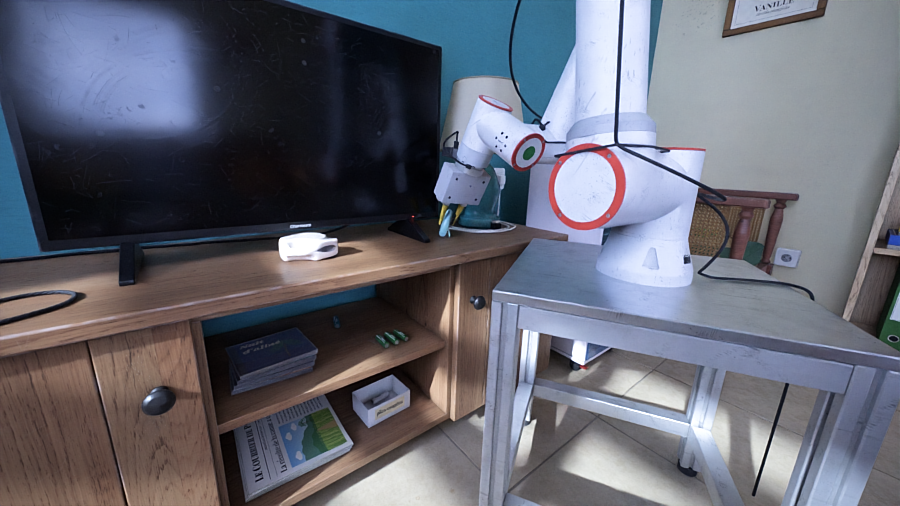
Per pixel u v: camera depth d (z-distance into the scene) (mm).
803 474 414
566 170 473
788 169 1596
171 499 491
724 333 394
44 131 472
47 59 461
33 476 396
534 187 1209
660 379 1173
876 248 1227
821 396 398
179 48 541
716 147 1798
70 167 494
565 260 661
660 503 736
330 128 709
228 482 660
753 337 384
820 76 1483
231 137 607
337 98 706
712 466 670
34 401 384
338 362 718
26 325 376
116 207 533
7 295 452
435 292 827
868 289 1438
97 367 412
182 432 482
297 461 692
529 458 839
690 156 496
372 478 773
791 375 379
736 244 1157
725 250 1348
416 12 1017
